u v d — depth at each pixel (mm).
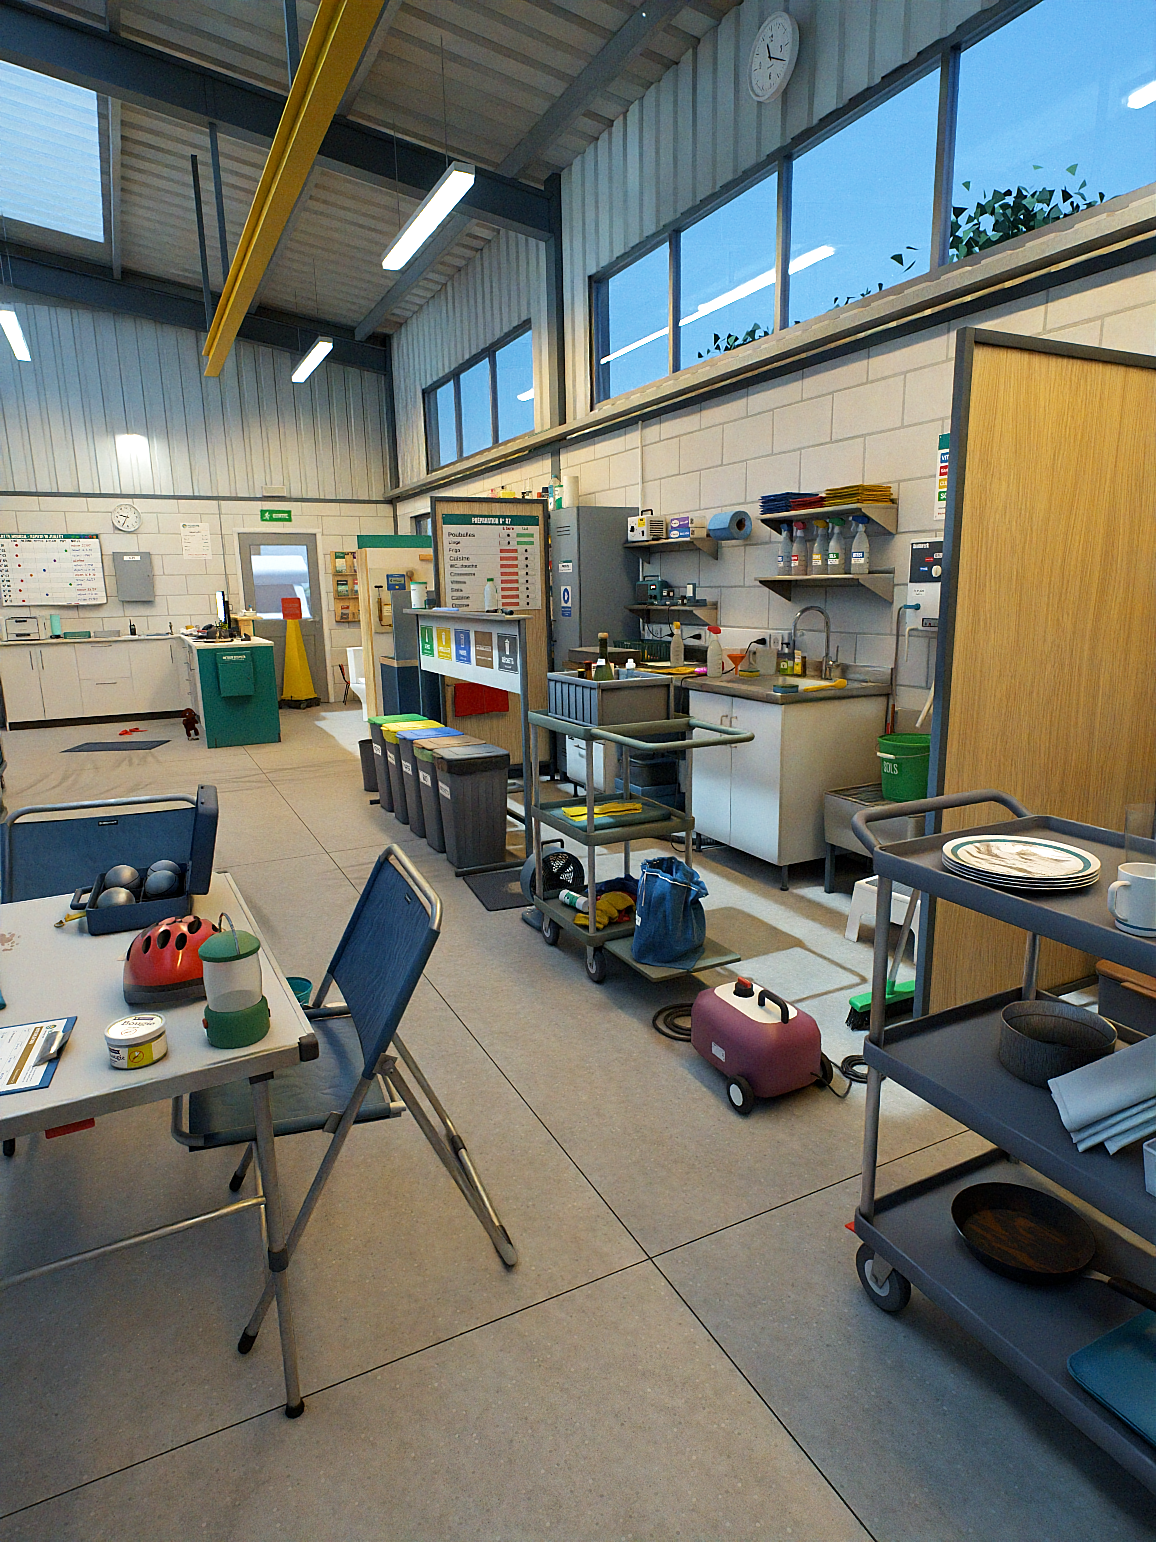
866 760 4176
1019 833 1729
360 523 11024
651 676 3213
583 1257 1879
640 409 5762
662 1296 1772
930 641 3925
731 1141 2261
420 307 9549
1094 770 2634
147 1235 1357
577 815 3234
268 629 10766
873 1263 1723
